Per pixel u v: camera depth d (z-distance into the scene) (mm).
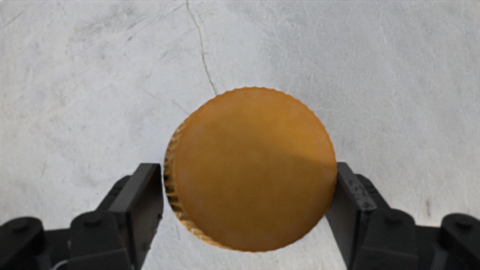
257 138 109
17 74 430
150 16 445
